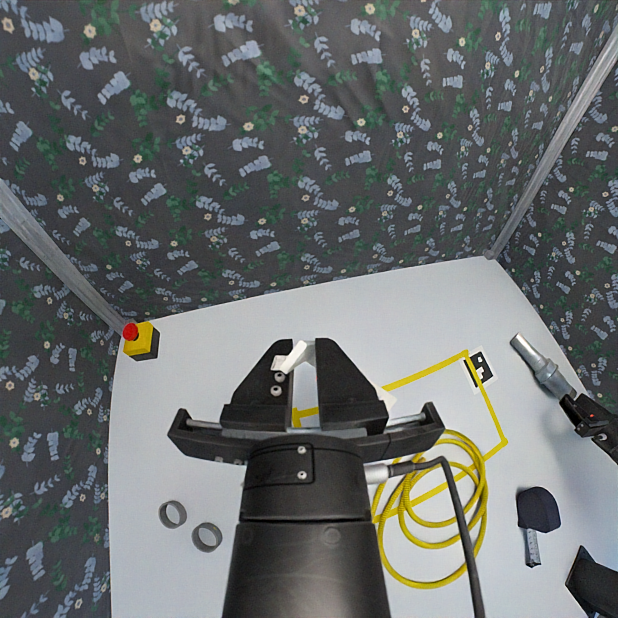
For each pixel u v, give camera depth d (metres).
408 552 0.178
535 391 0.311
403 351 0.408
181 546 0.180
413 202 0.380
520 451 0.243
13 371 0.132
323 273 0.493
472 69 0.159
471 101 0.203
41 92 0.079
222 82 0.160
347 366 0.139
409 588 0.139
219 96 0.173
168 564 0.156
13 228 0.143
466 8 0.094
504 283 0.521
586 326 0.284
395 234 0.444
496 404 0.315
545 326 0.415
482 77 0.167
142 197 0.243
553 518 0.121
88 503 0.164
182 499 0.234
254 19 0.108
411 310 0.467
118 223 0.255
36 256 0.191
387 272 0.539
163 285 0.391
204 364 0.397
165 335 0.435
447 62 0.156
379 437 0.088
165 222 0.291
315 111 0.218
